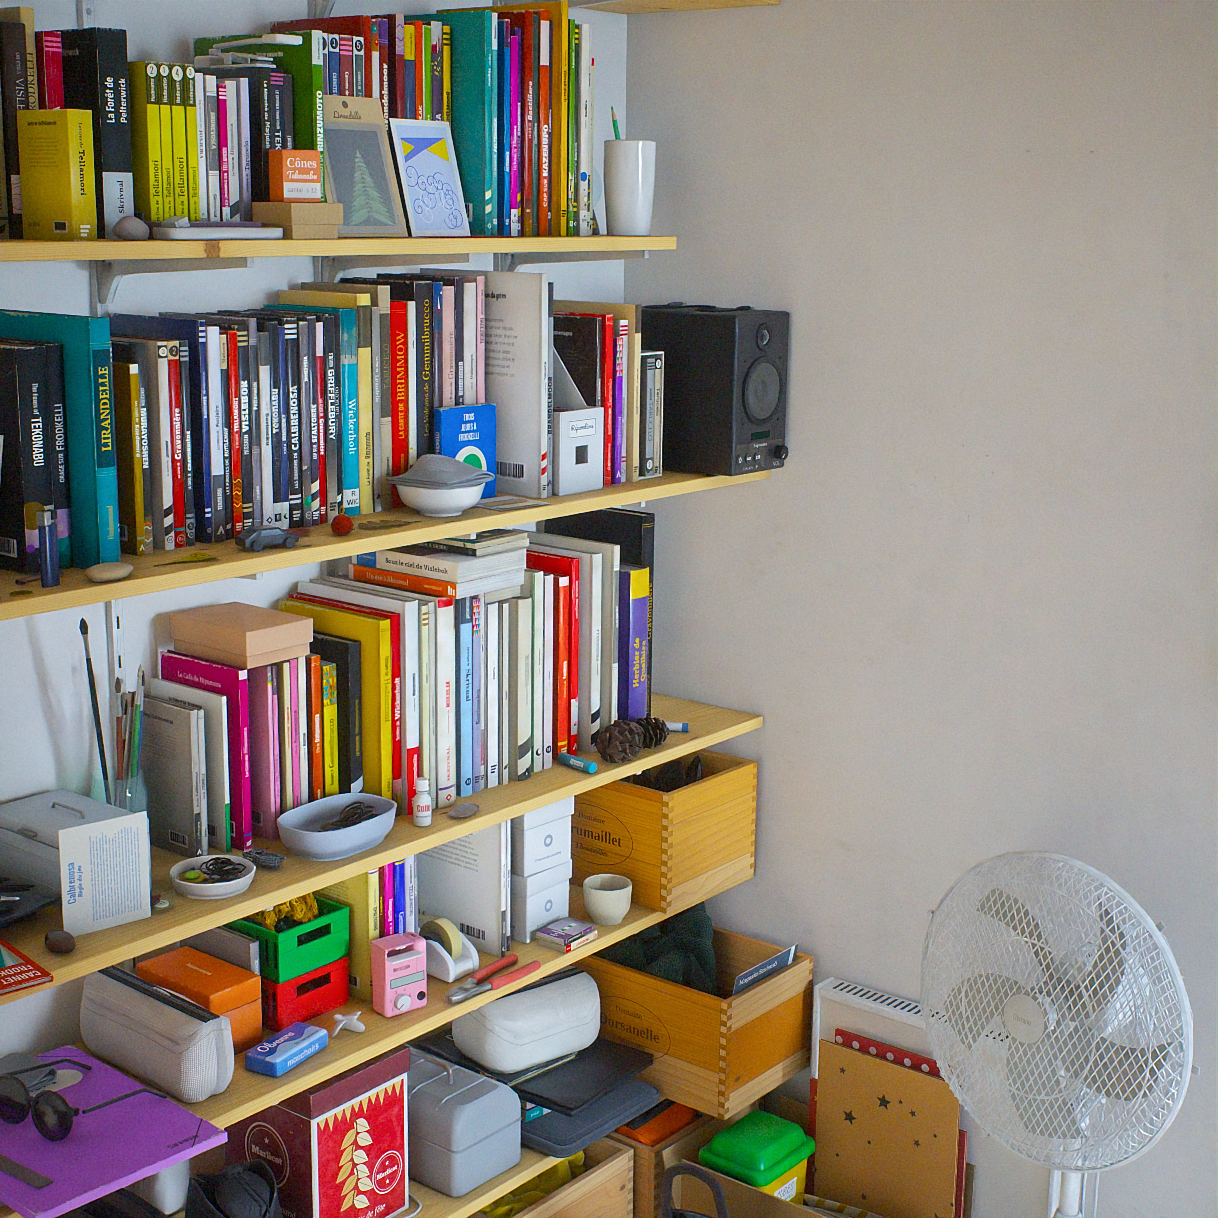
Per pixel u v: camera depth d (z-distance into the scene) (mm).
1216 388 2402
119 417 2052
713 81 2815
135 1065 2224
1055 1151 2312
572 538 2756
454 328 2454
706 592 2979
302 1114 2347
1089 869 2285
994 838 2716
